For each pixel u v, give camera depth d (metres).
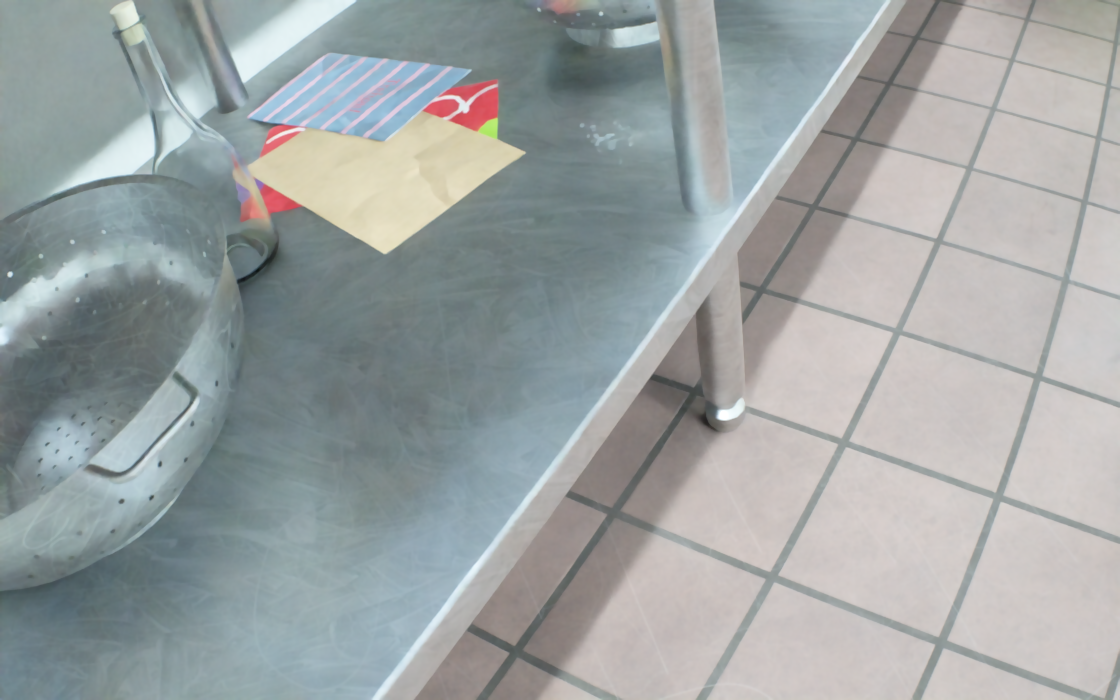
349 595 0.548
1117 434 0.803
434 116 0.894
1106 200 1.023
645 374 0.656
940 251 1.017
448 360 0.666
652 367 0.662
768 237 1.084
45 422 0.680
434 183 0.814
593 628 0.793
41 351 0.711
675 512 0.857
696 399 0.942
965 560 0.758
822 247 1.056
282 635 0.537
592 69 0.906
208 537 0.598
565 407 0.617
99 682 0.532
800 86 0.824
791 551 0.805
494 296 0.702
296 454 0.633
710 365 0.843
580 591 0.820
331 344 0.702
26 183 0.887
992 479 0.806
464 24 1.033
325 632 0.533
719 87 0.646
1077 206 1.025
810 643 0.741
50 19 0.843
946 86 1.239
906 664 0.708
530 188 0.786
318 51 1.065
